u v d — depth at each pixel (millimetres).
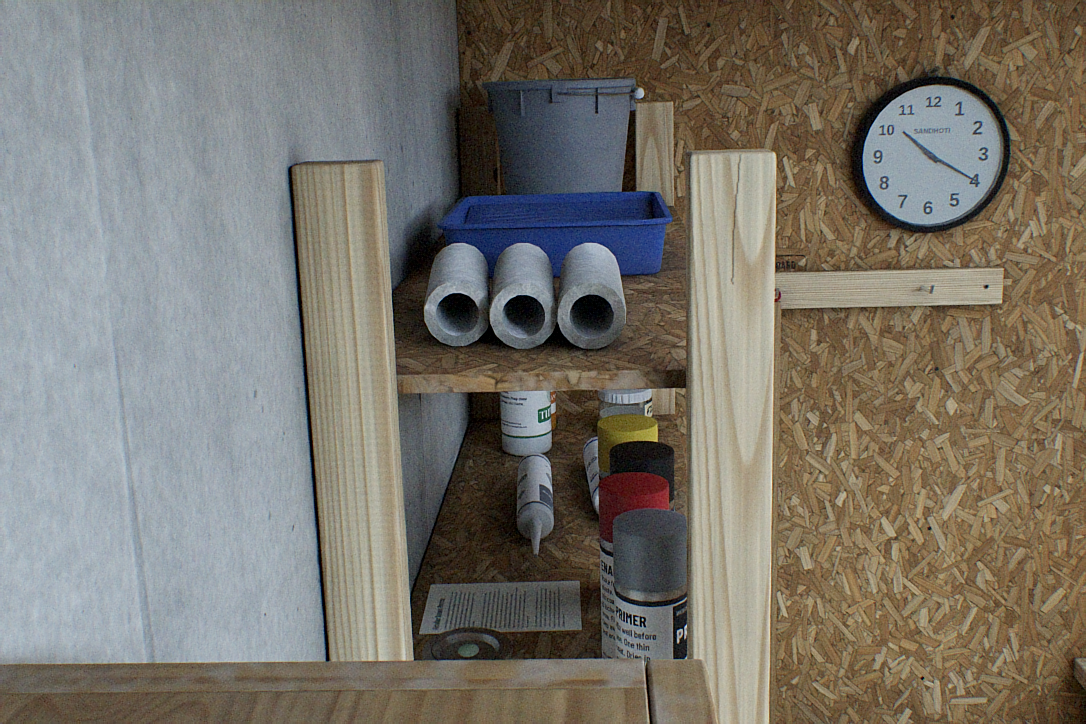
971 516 2176
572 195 1613
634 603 1021
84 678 362
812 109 2023
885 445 2152
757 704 960
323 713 338
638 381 943
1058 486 2157
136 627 577
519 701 341
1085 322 2088
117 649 554
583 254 1139
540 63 2022
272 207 837
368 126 1201
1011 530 2179
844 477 2168
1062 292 2077
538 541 1468
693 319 890
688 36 2003
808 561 2208
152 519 601
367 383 911
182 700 347
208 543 686
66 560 503
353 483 929
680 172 2055
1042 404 2124
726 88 2020
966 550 2191
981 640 2231
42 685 359
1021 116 2013
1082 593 2202
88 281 531
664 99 2028
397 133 1378
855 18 1987
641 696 342
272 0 848
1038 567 2194
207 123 700
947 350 2108
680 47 2008
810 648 2247
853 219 2062
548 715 333
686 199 894
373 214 881
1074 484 2155
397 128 1379
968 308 2090
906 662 2246
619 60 2016
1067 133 2016
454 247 1207
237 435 745
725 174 865
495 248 1348
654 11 1996
